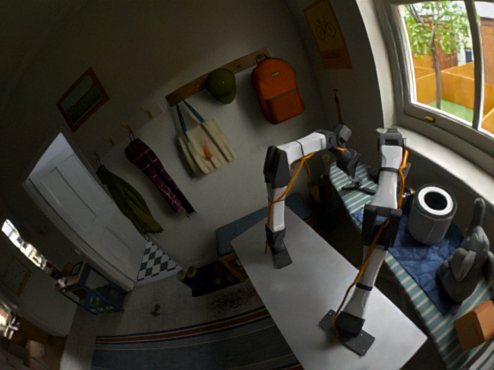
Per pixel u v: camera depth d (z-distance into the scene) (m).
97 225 2.090
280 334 1.211
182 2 0.809
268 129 1.391
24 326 1.335
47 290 1.902
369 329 0.429
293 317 0.586
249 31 0.992
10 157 0.968
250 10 0.907
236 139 1.395
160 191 1.395
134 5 0.740
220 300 1.672
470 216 0.391
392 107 0.739
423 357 0.556
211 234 1.855
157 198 1.546
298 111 1.132
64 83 0.880
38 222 1.416
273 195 0.676
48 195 1.459
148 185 1.468
